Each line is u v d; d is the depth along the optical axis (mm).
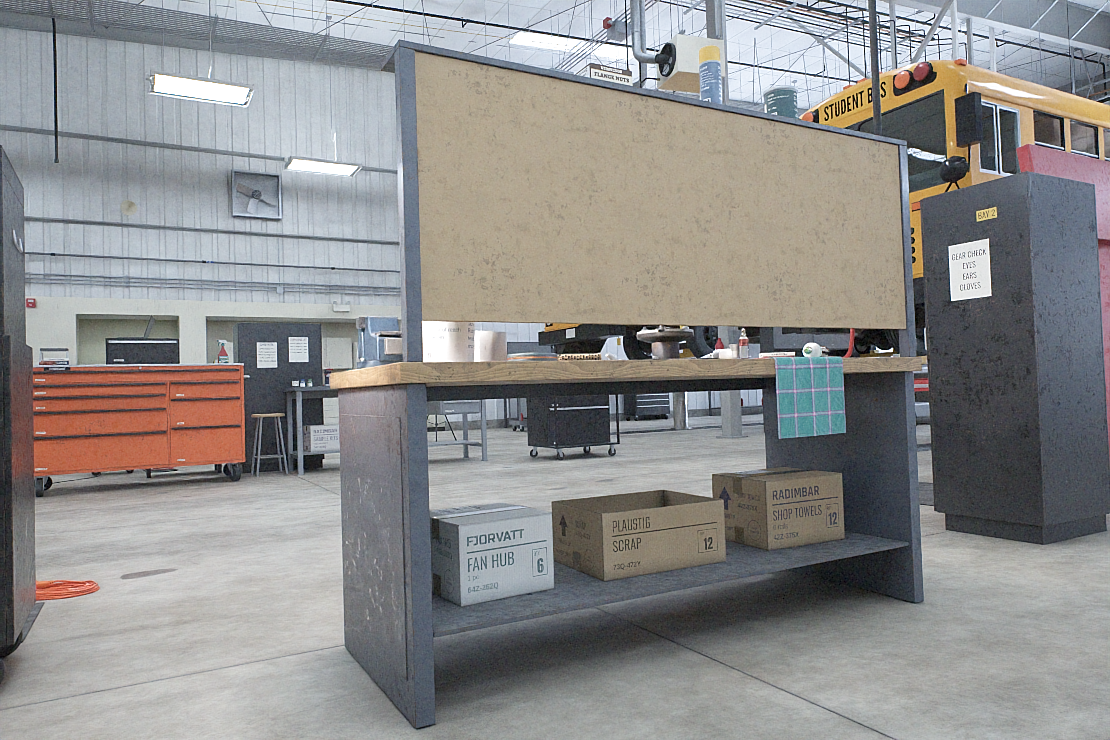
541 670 2152
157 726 1861
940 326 3946
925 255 4015
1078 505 3654
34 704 2025
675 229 2213
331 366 16208
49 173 13444
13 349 2147
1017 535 3637
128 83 14091
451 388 2583
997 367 3689
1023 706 1814
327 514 5197
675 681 2039
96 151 13800
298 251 15458
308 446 8295
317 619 2723
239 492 6629
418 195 1831
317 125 15730
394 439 1891
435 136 1865
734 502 2770
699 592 2914
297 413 7972
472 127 1914
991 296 3709
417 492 1815
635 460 8393
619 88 2128
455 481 6928
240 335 8404
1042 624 2407
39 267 13312
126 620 2790
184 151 14502
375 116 16332
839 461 2948
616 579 2285
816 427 2429
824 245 2510
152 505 5960
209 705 1980
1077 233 3747
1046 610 2549
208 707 1967
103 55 13933
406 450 1818
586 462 8348
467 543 2064
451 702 1948
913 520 2684
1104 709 1783
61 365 6846
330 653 2354
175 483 7558
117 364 7059
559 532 2521
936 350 3968
